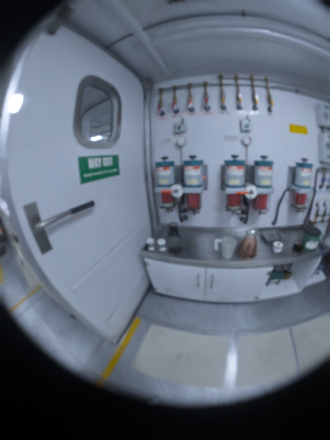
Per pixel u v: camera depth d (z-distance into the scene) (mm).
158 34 400
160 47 518
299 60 437
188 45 524
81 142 442
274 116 803
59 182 351
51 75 190
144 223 1011
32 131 202
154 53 540
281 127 810
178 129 933
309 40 222
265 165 751
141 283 870
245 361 245
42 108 216
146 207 1076
